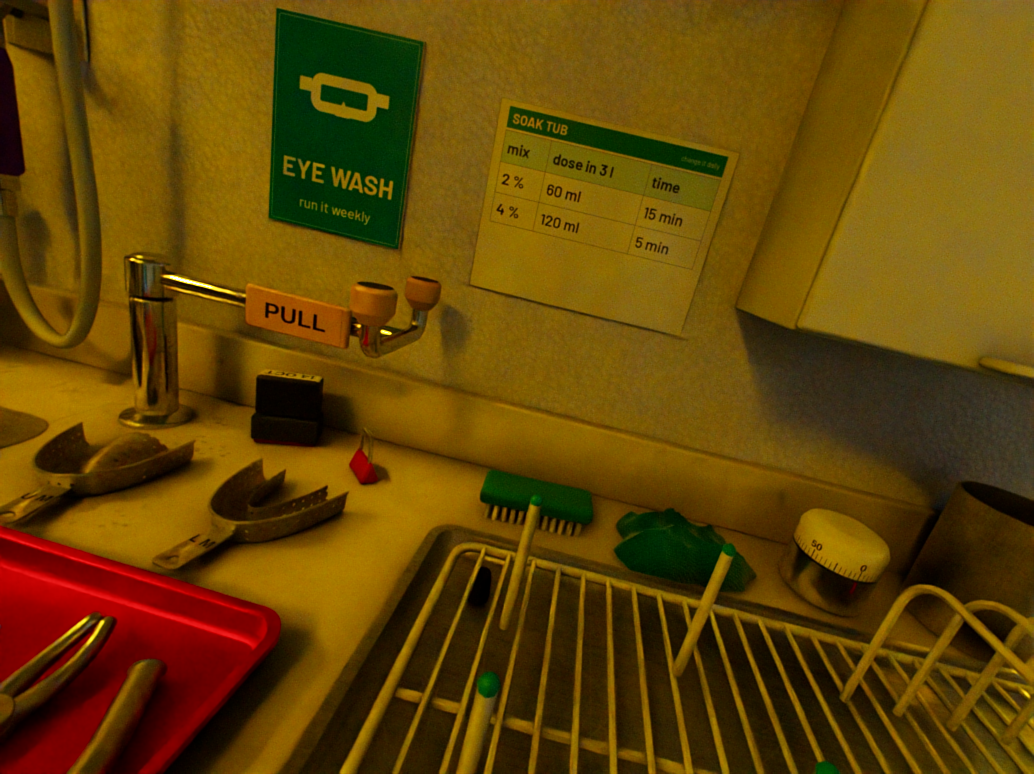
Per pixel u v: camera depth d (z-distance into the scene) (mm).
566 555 298
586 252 366
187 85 362
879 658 288
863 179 226
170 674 189
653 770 174
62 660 184
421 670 215
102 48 360
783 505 399
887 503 389
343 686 186
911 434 386
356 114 353
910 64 211
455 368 409
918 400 377
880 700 262
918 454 390
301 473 345
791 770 188
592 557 330
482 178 360
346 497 309
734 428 400
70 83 307
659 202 350
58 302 411
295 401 365
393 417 412
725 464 393
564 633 255
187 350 412
